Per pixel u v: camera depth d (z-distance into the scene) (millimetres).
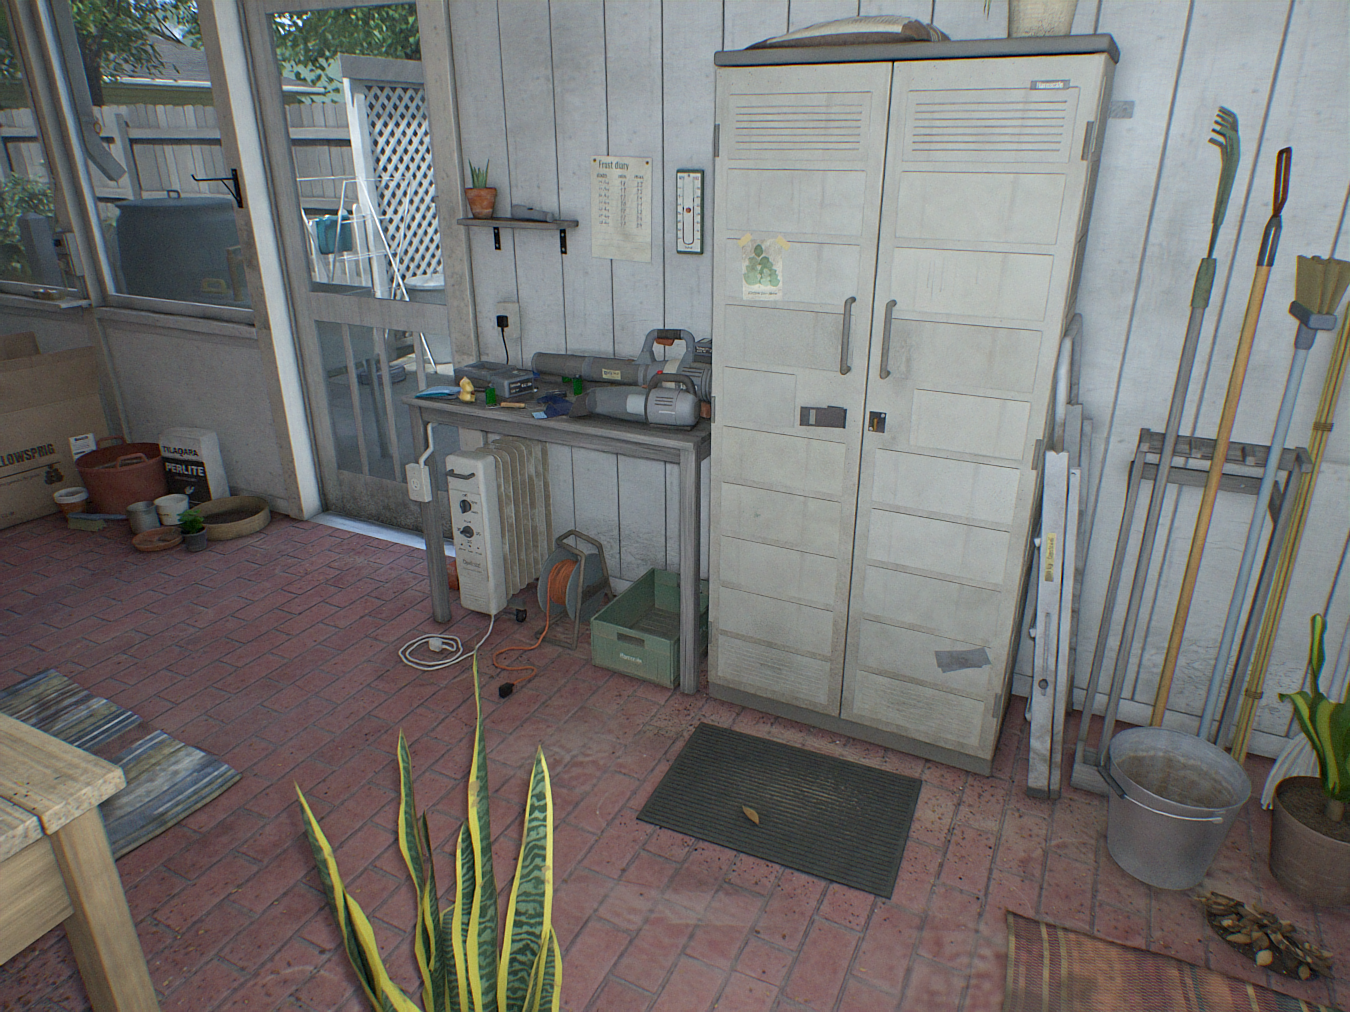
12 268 4343
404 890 1972
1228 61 1929
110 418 4245
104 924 1060
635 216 2680
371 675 2756
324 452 3815
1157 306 2146
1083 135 1717
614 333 2857
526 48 2657
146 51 3449
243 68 3245
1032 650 2587
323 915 1910
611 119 2612
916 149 1854
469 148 2864
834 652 2372
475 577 2903
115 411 4207
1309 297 1760
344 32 3057
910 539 2160
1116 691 2190
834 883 1988
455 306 3078
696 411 2414
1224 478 2190
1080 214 1786
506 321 2966
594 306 2856
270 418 3759
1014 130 1764
